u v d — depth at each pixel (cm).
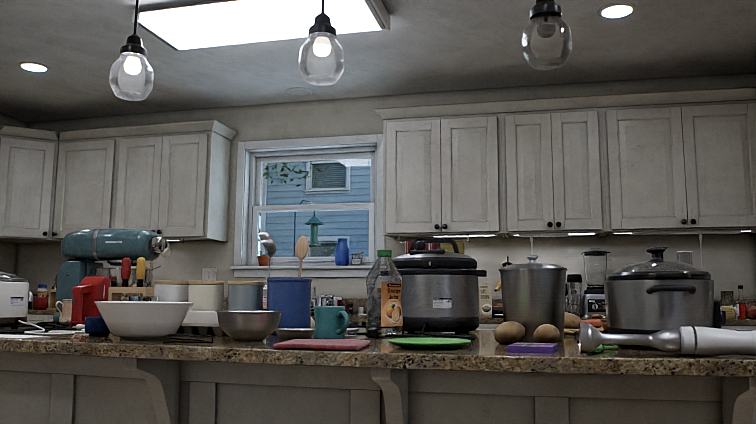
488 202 397.0
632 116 382.6
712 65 386.9
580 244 412.1
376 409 164.5
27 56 379.1
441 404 161.9
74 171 473.1
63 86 435.5
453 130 408.6
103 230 244.8
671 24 329.5
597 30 339.2
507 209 393.5
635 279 146.1
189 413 176.6
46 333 176.8
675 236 398.9
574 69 398.8
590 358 125.8
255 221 477.1
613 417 151.8
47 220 470.9
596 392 152.4
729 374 119.3
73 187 471.6
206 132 452.4
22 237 462.7
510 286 173.6
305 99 465.6
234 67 400.0
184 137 453.9
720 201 364.8
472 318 207.0
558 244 415.5
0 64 391.9
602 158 385.7
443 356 132.6
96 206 464.6
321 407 169.2
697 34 341.3
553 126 393.1
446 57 381.5
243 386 175.1
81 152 474.4
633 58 378.4
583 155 387.0
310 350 140.4
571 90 425.9
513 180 394.8
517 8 314.7
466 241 402.2
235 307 199.9
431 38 353.3
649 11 314.9
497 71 404.4
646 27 334.0
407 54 377.3
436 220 403.2
